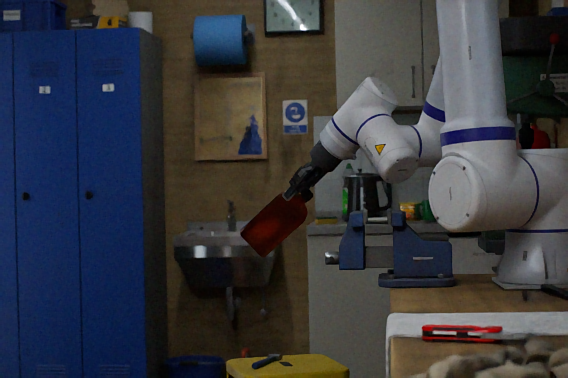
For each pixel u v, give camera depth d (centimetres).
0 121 508.1
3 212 508.1
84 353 504.6
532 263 233.7
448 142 229.6
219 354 550.0
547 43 298.1
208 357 542.4
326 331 486.3
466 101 228.1
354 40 510.4
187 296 551.5
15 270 507.7
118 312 502.9
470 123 226.3
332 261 250.9
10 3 520.0
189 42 550.8
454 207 226.9
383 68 509.1
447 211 228.7
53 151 505.6
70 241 505.0
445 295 226.0
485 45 228.6
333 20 543.6
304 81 545.2
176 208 551.8
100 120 503.3
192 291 551.2
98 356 503.9
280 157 546.5
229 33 522.3
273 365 281.9
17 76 507.2
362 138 259.5
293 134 545.8
